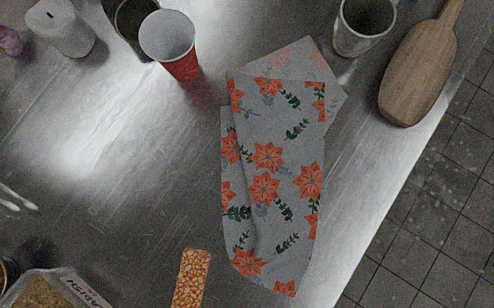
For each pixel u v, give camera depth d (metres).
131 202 0.455
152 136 0.470
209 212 0.452
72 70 0.488
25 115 0.476
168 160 0.465
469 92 1.335
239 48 0.493
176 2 0.506
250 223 0.448
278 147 0.463
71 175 0.461
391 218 1.251
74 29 0.437
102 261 0.442
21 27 0.479
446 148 1.296
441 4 0.504
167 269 0.440
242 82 0.464
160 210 0.453
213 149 0.467
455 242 1.236
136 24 0.494
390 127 0.472
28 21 0.420
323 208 0.453
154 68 0.488
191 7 0.504
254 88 0.472
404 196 1.265
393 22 0.402
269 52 0.492
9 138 0.471
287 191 0.442
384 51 0.491
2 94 0.482
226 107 0.476
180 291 0.422
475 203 1.260
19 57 0.491
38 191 0.458
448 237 1.239
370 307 1.198
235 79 0.463
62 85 0.484
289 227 0.445
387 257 1.227
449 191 1.268
